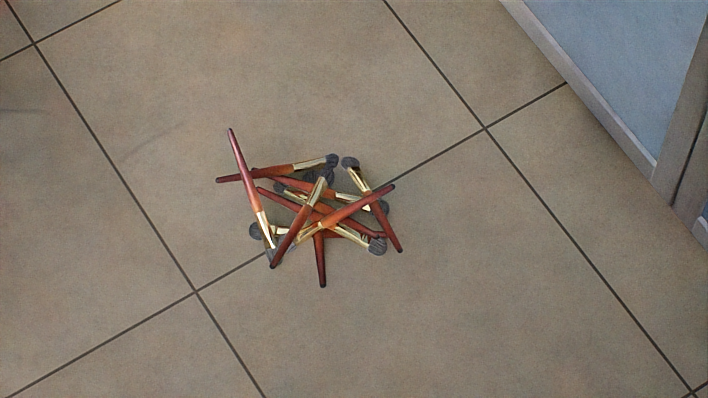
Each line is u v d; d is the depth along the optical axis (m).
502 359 1.792
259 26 2.002
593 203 1.884
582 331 1.808
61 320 1.815
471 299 1.826
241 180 1.829
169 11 2.013
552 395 1.772
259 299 1.827
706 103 1.565
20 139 1.926
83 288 1.834
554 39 1.813
